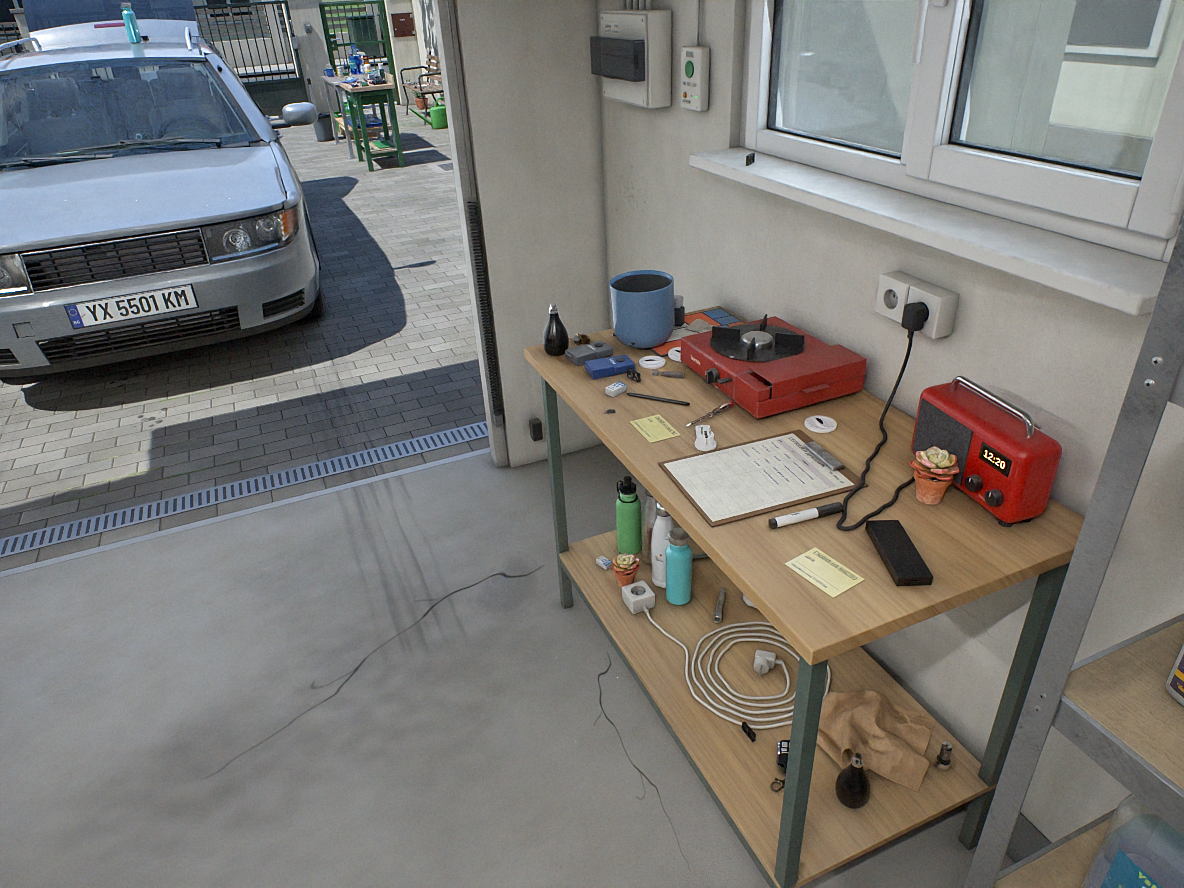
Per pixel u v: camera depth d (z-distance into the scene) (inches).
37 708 87.48
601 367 74.01
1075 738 35.01
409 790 76.22
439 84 473.36
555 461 86.44
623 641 79.91
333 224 261.22
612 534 95.23
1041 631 55.61
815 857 59.65
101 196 146.02
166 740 82.82
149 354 150.20
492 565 104.89
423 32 478.09
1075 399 51.50
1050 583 53.48
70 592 104.46
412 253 228.56
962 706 68.62
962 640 66.63
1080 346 50.27
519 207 107.02
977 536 51.34
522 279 111.89
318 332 179.46
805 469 58.82
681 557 80.50
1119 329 47.67
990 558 49.42
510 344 115.71
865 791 61.82
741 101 78.58
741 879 67.19
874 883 66.33
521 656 90.55
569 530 110.66
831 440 62.52
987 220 54.25
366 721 83.65
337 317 187.06
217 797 76.62
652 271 79.65
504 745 80.15
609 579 88.19
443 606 98.47
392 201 284.92
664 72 86.36
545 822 72.62
